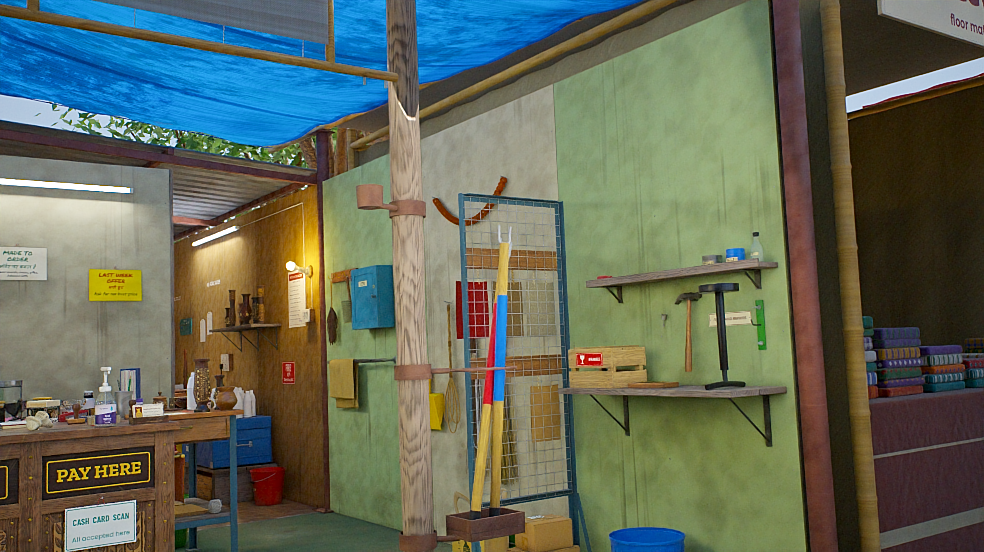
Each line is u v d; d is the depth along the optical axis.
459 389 4.837
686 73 3.544
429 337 5.098
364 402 5.735
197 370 4.524
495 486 2.189
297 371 6.610
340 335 6.035
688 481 3.502
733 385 3.151
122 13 3.828
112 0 1.742
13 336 5.146
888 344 3.872
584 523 3.938
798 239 3.099
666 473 3.597
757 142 3.259
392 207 2.148
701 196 3.470
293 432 6.651
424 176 5.171
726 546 3.347
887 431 3.577
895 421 3.616
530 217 4.349
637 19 4.642
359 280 5.578
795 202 3.111
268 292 7.099
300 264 6.597
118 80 5.369
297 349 6.617
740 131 3.323
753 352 3.258
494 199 3.893
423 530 2.107
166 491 2.852
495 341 2.241
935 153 5.828
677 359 3.558
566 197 4.130
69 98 5.839
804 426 3.067
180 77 4.972
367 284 5.490
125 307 5.510
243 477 6.710
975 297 5.589
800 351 3.082
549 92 4.245
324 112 5.791
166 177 5.727
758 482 3.233
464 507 4.779
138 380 4.717
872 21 4.763
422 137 5.909
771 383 3.193
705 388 3.073
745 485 3.280
